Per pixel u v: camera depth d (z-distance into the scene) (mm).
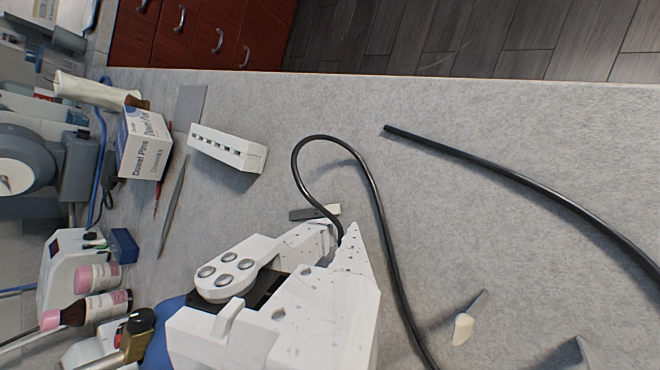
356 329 68
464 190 133
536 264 113
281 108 230
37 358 439
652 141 96
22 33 1064
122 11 884
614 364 96
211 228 284
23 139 538
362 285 82
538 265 112
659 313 91
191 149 333
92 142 641
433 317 136
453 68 980
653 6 682
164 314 235
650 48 678
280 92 233
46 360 440
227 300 82
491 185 126
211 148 253
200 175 311
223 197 275
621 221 99
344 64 1310
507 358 116
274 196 224
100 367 200
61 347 469
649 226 94
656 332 91
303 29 1528
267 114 241
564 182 110
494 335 119
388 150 161
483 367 121
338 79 192
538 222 114
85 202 703
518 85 123
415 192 148
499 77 884
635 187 97
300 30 1544
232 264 91
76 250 468
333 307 74
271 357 60
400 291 144
